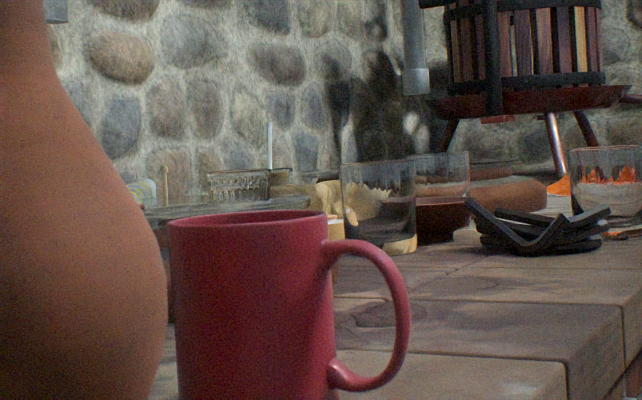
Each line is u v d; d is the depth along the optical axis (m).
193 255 0.467
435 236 1.187
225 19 2.036
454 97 2.198
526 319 0.684
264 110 2.151
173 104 1.829
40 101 0.348
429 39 3.012
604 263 0.922
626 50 2.730
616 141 2.753
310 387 0.466
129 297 0.335
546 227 1.020
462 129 2.984
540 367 0.547
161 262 0.369
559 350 0.585
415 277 0.907
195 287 0.467
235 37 2.064
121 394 0.338
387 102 2.762
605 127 2.770
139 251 0.347
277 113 2.195
